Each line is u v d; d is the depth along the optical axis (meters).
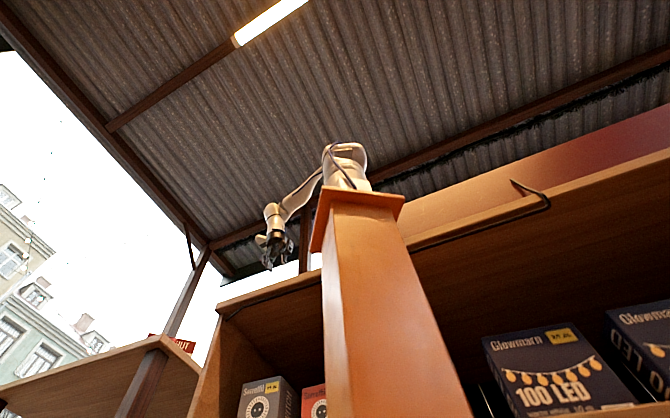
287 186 2.394
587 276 0.676
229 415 0.734
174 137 2.211
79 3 1.768
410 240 0.684
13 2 1.782
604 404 0.408
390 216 0.506
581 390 0.428
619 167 0.560
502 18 1.678
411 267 0.405
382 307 0.344
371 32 1.760
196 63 1.816
